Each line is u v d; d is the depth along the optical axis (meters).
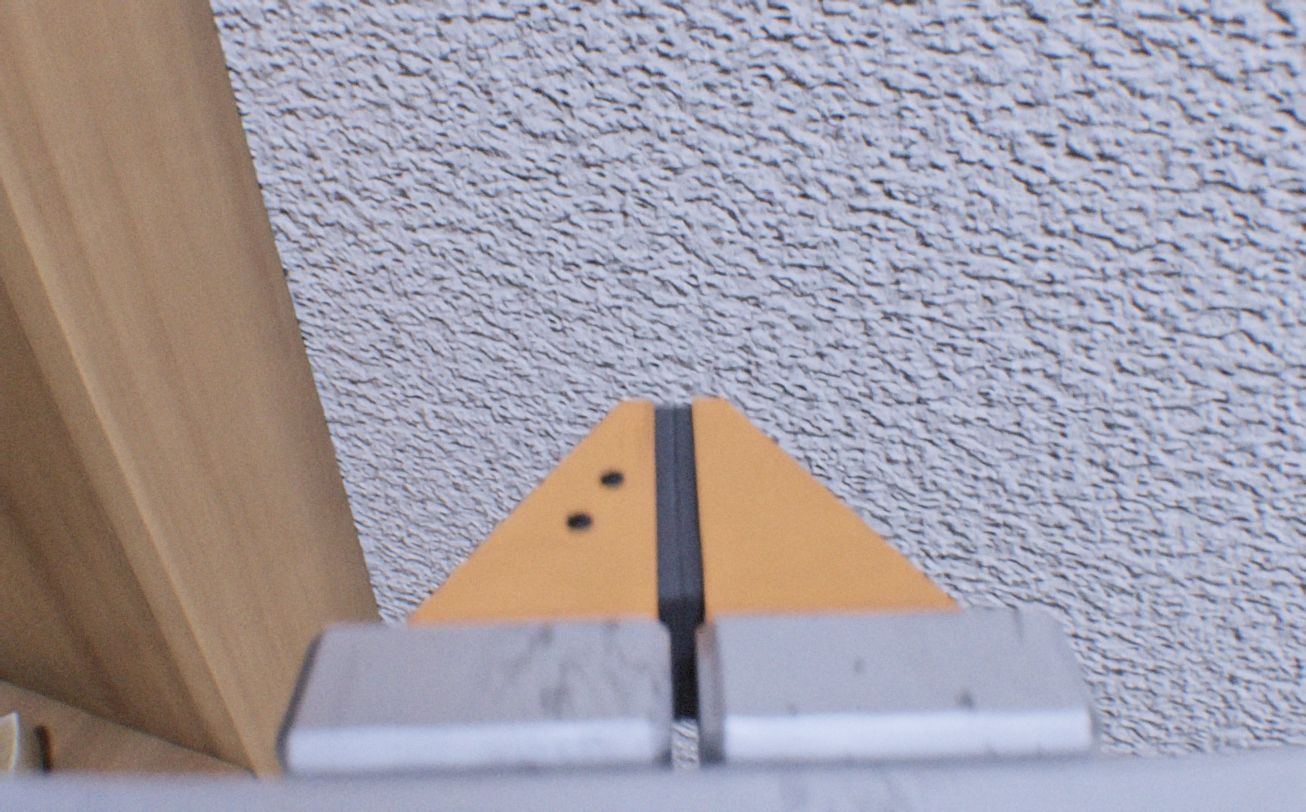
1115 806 0.053
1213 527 0.319
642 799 0.054
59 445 0.330
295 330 0.397
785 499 0.088
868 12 0.265
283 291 0.387
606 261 0.336
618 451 0.095
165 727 0.428
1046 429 0.319
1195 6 0.239
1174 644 0.351
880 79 0.274
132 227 0.312
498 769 0.065
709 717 0.067
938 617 0.072
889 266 0.304
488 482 0.420
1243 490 0.308
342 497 0.449
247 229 0.362
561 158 0.320
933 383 0.322
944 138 0.277
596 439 0.097
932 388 0.324
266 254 0.374
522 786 0.055
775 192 0.302
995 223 0.286
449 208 0.345
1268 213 0.260
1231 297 0.276
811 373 0.335
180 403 0.345
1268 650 0.339
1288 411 0.289
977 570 0.361
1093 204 0.274
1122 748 0.388
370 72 0.325
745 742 0.065
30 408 0.323
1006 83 0.264
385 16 0.312
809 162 0.293
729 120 0.294
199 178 0.336
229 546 0.381
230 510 0.379
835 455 0.352
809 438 0.351
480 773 0.066
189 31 0.320
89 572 0.372
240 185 0.355
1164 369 0.294
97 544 0.358
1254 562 0.321
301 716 0.067
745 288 0.325
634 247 0.330
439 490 0.433
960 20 0.259
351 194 0.356
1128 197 0.270
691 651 0.086
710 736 0.066
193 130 0.329
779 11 0.272
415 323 0.381
